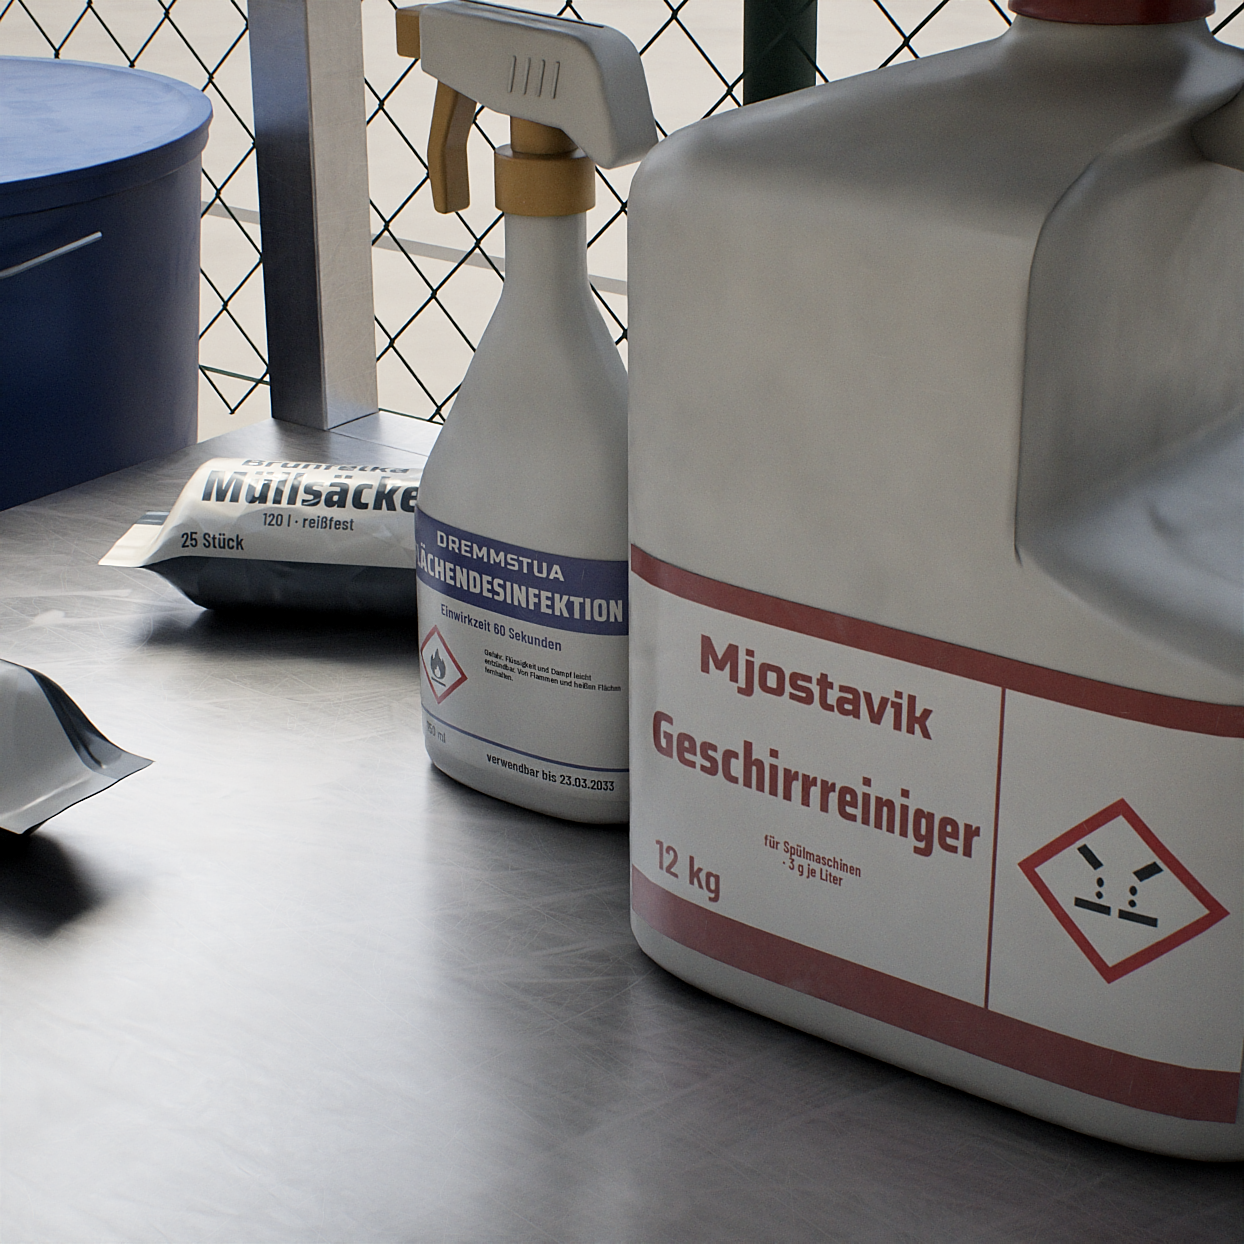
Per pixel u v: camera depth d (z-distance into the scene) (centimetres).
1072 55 67.9
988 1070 71.5
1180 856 65.9
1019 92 67.3
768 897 74.4
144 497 120.4
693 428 71.1
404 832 88.2
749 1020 76.7
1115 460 68.5
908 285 65.2
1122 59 67.6
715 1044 75.4
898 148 66.9
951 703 68.3
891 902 71.7
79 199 124.9
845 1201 68.1
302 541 102.9
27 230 123.7
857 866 72.0
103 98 142.1
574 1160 70.0
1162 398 70.0
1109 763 66.0
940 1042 72.2
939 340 65.2
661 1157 70.1
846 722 70.7
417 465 124.5
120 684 100.1
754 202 67.7
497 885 84.6
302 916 82.8
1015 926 69.3
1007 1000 70.3
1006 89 67.6
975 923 70.1
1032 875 68.5
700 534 72.0
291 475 104.1
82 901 83.8
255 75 125.3
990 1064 71.4
